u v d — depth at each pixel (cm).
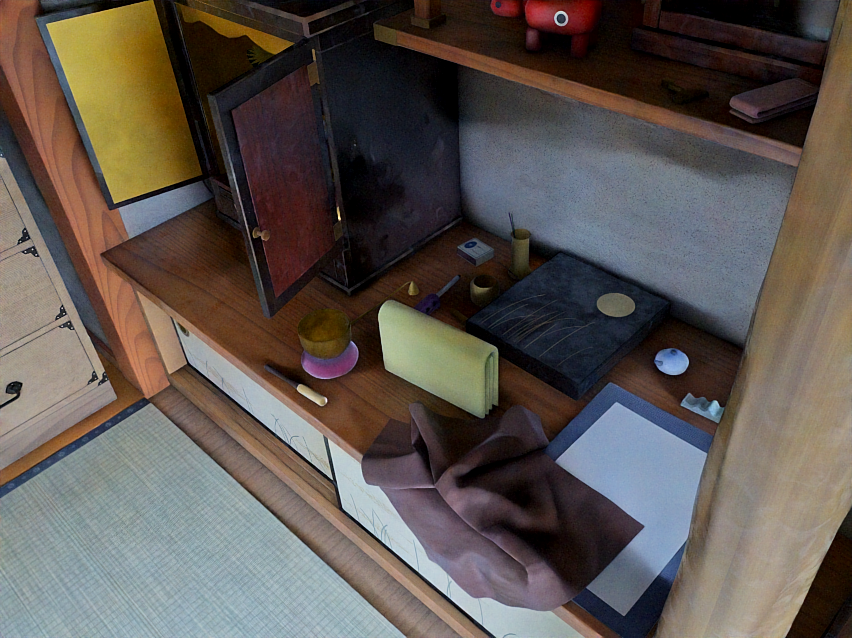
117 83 141.5
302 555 150.5
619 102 85.0
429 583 139.0
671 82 84.3
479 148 148.5
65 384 174.3
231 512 159.4
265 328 139.4
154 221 168.3
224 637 138.4
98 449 175.0
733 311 125.7
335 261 142.5
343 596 143.2
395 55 127.6
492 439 112.9
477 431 116.8
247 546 152.8
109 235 161.7
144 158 152.0
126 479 167.8
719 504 61.5
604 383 123.6
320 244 130.7
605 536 101.4
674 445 112.6
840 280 43.8
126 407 184.9
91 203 155.6
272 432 169.3
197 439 177.3
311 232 127.3
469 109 144.9
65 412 178.0
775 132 75.8
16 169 168.1
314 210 126.2
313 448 155.8
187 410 184.6
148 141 150.6
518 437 113.2
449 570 108.6
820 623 121.6
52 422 176.5
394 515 134.1
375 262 147.1
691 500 105.1
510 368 127.6
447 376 118.2
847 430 50.5
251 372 131.6
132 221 164.3
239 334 138.5
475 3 110.7
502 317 130.8
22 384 166.3
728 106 80.7
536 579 95.8
